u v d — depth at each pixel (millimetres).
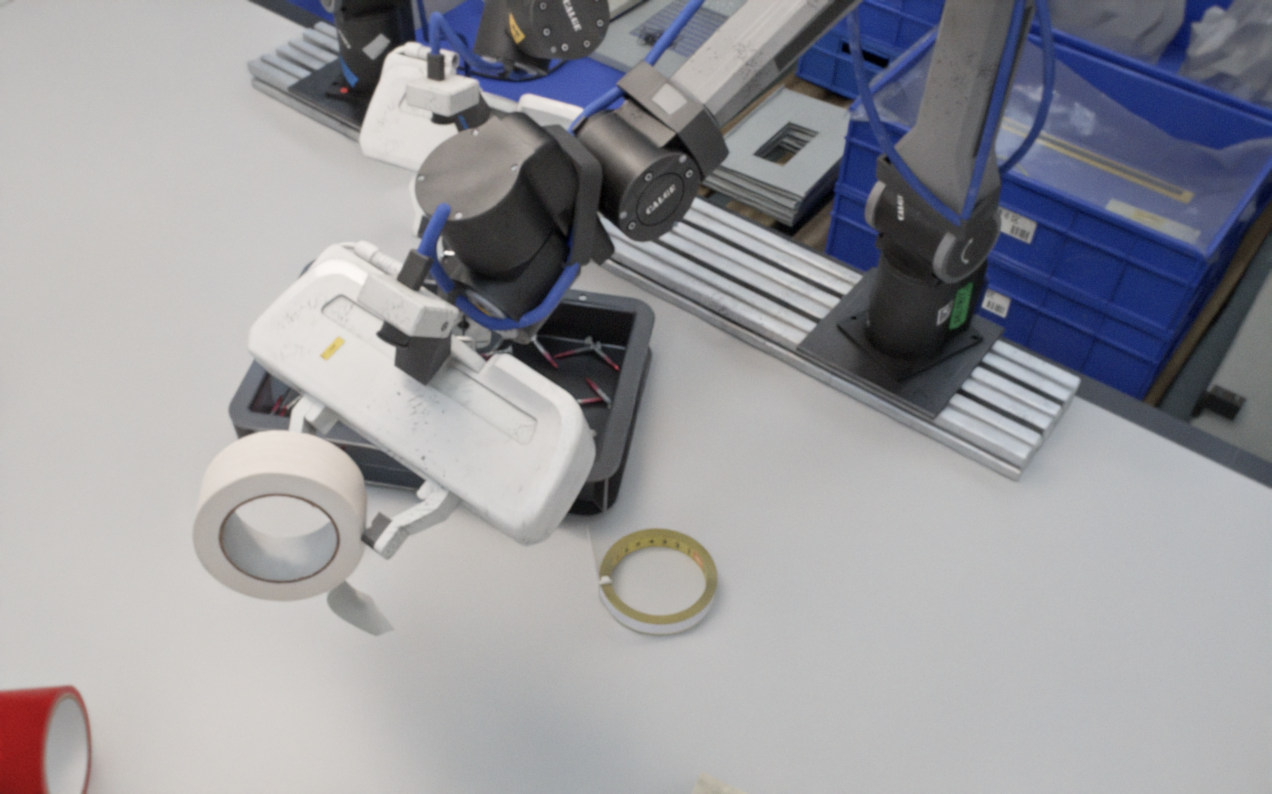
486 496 627
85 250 1141
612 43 2707
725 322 1076
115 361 1046
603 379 1021
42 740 722
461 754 810
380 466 954
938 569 917
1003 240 2011
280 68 1301
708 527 939
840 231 2218
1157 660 868
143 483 958
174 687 839
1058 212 1917
